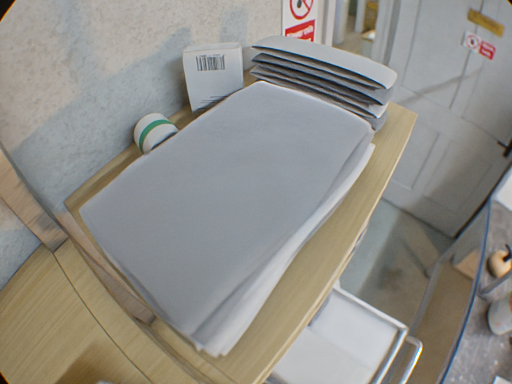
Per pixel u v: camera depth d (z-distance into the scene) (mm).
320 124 257
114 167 317
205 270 168
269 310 212
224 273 167
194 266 170
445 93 1322
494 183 1391
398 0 1140
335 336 837
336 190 219
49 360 180
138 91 312
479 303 766
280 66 368
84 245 344
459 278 1709
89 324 213
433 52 1207
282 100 285
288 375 656
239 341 195
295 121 261
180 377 190
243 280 173
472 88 1160
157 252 176
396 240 1964
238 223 191
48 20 162
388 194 2151
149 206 200
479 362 619
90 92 254
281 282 227
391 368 1197
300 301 216
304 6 492
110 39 238
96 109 273
